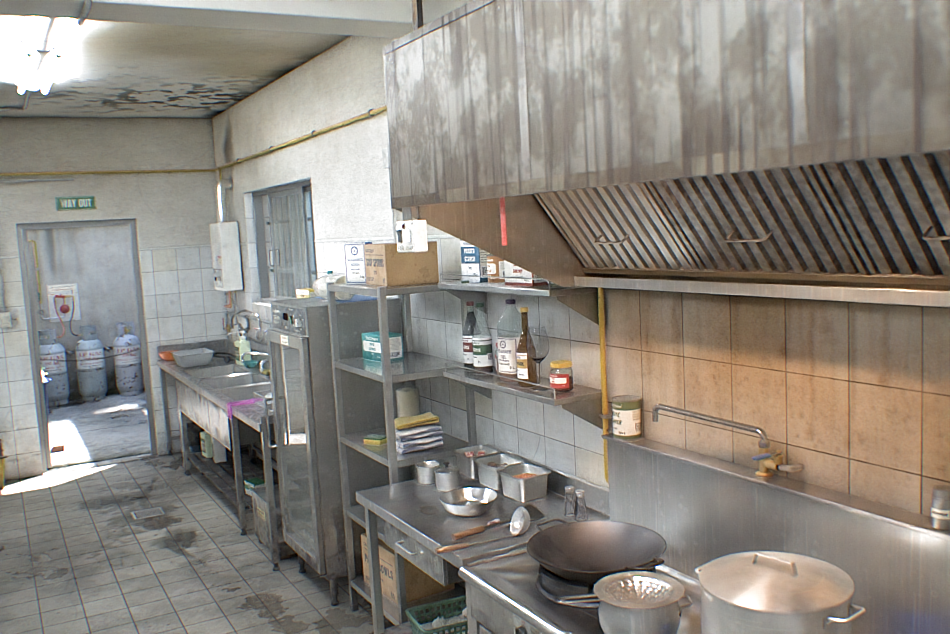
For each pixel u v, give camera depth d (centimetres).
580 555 264.6
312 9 312.3
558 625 228.2
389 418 360.6
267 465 473.8
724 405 256.1
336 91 497.7
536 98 185.9
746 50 134.8
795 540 228.3
